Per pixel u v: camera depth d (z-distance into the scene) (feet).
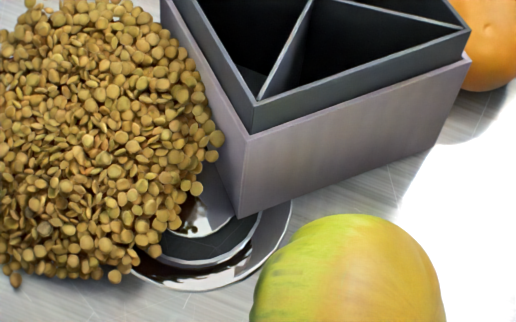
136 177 1.818
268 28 1.879
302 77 1.974
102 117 1.816
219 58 1.709
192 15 1.788
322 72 1.933
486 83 1.948
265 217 1.946
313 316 1.603
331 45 1.848
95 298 1.889
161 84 1.798
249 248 1.926
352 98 1.713
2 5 2.058
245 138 1.674
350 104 1.698
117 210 1.805
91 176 1.816
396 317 1.628
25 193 1.834
